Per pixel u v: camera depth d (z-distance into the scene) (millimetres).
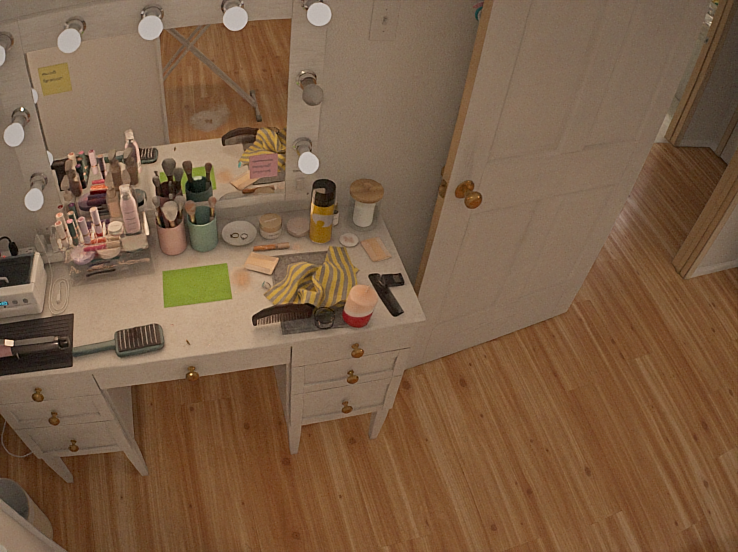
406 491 1870
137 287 1396
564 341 2392
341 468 1909
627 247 2881
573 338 2408
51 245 1387
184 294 1397
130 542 1614
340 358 1473
